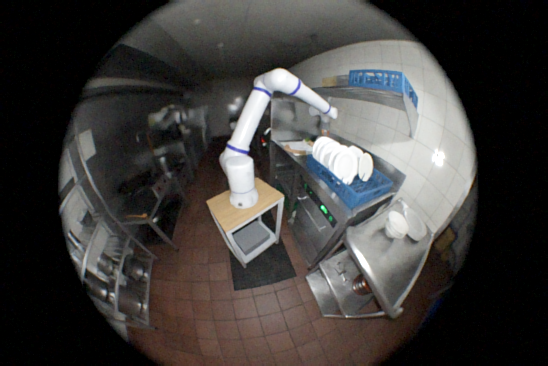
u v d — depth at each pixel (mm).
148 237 991
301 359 274
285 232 1427
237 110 4709
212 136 5074
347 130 1098
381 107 619
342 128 1160
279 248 1251
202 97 3898
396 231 342
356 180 782
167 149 1752
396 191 642
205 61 1702
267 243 1152
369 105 728
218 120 4733
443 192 229
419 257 241
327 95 1087
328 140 782
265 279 972
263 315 686
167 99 1900
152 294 582
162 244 973
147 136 1432
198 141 2757
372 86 381
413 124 346
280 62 2301
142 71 637
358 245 409
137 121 1077
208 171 2628
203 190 2066
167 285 743
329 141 738
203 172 2593
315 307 714
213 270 1008
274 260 1137
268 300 805
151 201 913
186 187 2136
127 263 523
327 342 383
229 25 618
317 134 1544
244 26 701
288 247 1265
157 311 448
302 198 949
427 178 371
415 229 333
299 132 1469
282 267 1073
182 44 720
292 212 1378
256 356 326
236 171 618
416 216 403
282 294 851
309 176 799
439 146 221
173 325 402
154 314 399
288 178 1700
